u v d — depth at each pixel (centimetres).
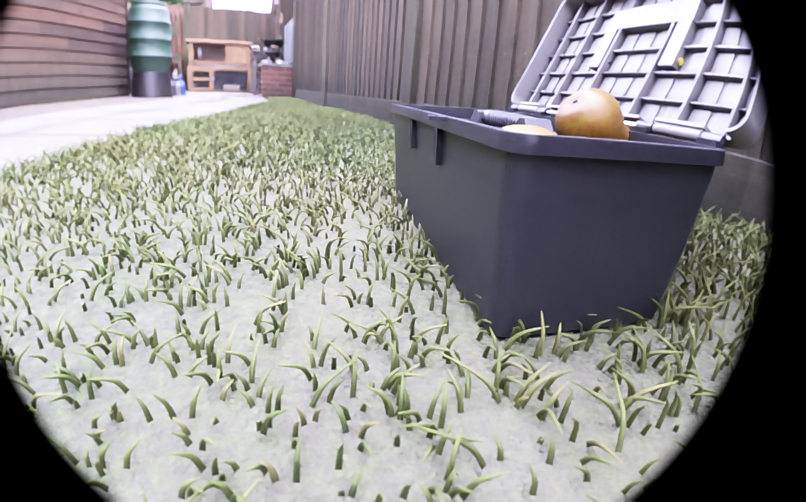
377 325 29.7
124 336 25.8
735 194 59.7
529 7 109.2
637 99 43.1
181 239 43.1
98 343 23.9
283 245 45.4
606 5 56.6
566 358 27.4
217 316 28.8
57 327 25.0
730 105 31.5
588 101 37.3
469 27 139.7
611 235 28.2
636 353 26.9
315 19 382.0
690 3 39.0
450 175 37.9
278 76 514.9
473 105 140.1
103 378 20.7
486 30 130.0
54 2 287.7
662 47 41.7
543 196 26.1
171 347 25.4
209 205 56.5
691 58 38.5
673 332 29.3
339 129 169.8
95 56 364.1
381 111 223.8
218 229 49.3
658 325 31.6
